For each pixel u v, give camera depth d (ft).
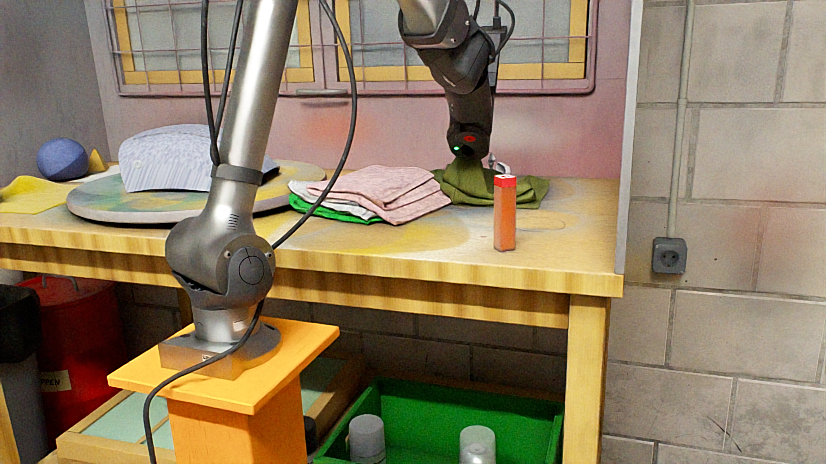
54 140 4.371
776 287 4.635
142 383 1.996
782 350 4.746
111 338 6.049
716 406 5.027
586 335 2.584
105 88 5.021
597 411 2.664
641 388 5.182
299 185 3.371
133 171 3.528
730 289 4.738
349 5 4.239
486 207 3.400
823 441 4.839
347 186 3.296
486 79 2.847
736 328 4.807
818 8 4.075
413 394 4.393
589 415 2.681
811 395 4.770
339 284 2.984
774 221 4.513
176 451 2.200
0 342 4.692
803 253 4.512
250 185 2.050
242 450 2.083
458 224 3.104
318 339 2.248
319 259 2.790
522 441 4.224
